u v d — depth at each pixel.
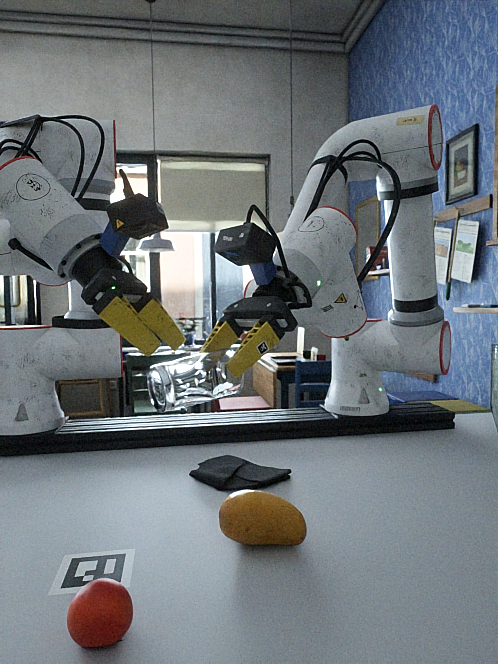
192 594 0.513
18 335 0.977
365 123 0.939
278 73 4.494
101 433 1.013
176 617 0.476
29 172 0.589
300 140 4.564
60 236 0.571
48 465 0.928
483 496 0.755
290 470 0.840
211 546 0.613
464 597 0.502
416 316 1.009
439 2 3.025
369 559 0.577
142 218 0.555
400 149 0.902
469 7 2.725
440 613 0.477
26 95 4.183
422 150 0.886
